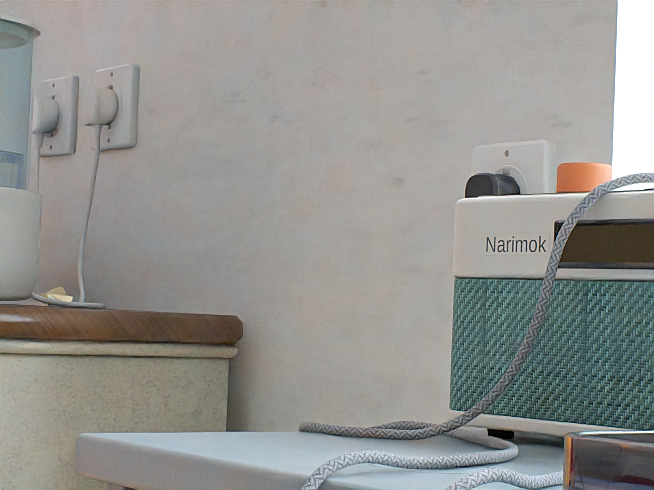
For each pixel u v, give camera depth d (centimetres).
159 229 160.5
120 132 166.1
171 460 78.0
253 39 148.7
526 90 118.8
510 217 93.1
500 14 121.6
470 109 123.7
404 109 130.2
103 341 136.3
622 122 112.0
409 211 129.0
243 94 149.5
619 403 86.5
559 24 116.4
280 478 70.6
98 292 169.9
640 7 113.1
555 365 90.0
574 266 89.0
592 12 113.8
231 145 150.7
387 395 129.9
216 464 74.8
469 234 95.6
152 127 162.7
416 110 129.0
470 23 124.3
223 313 150.2
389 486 66.2
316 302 138.4
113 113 166.6
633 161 112.6
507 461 80.0
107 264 168.7
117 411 137.7
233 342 142.4
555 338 90.2
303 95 141.8
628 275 86.4
